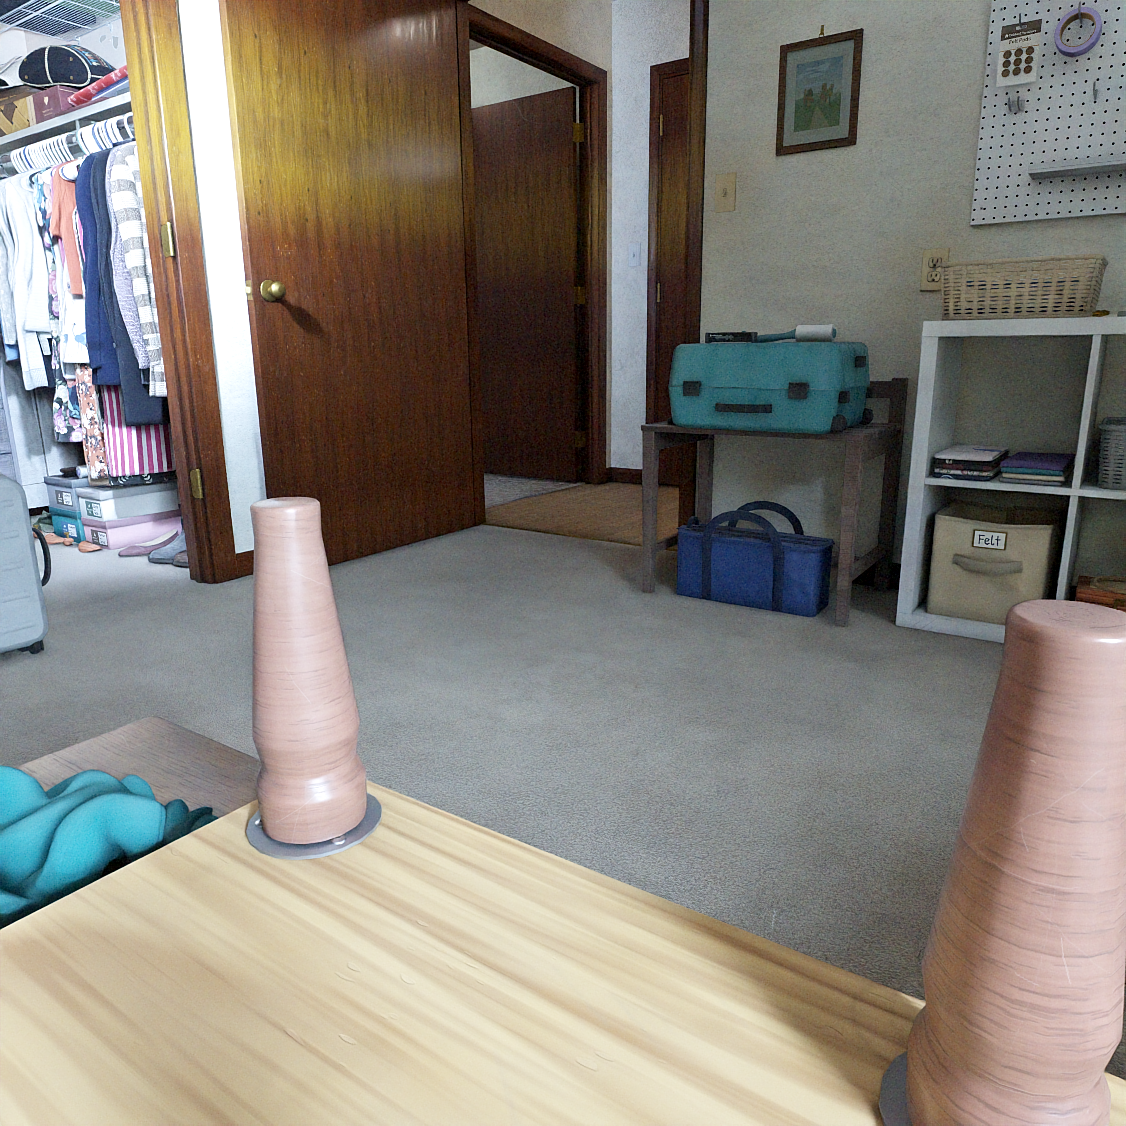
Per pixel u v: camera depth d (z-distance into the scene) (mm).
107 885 348
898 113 2331
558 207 4406
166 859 365
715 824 1338
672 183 4209
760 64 2512
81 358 3029
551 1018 276
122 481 3116
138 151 2489
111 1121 240
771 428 2216
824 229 2509
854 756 1553
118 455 3073
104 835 404
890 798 1407
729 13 2531
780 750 1580
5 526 2020
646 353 4480
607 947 309
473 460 3546
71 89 3126
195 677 1972
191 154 2499
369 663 2047
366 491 3029
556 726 1693
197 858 366
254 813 401
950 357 2222
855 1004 280
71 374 3077
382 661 2060
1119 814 190
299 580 350
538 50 3752
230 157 2619
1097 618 192
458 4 3121
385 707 1794
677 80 4082
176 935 317
